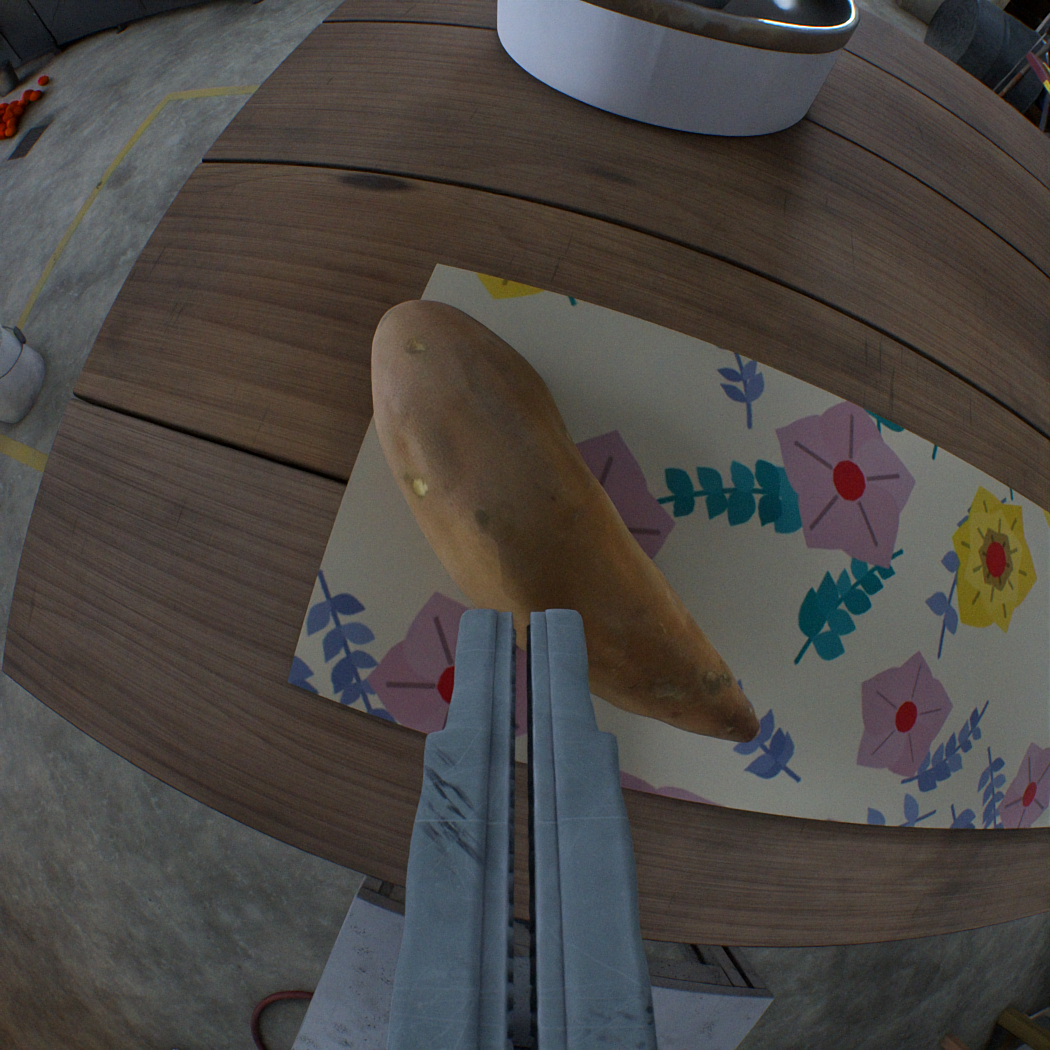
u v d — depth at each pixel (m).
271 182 0.219
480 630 0.108
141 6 1.194
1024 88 0.985
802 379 0.212
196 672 0.189
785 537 0.200
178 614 0.191
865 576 0.199
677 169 0.226
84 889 0.902
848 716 0.191
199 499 0.198
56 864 0.906
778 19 0.219
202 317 0.208
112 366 0.204
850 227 0.227
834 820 0.184
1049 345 0.226
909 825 0.184
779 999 0.926
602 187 0.222
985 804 0.185
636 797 0.188
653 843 0.185
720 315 0.215
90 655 0.187
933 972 0.923
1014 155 0.257
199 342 0.207
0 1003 0.751
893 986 0.922
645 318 0.213
